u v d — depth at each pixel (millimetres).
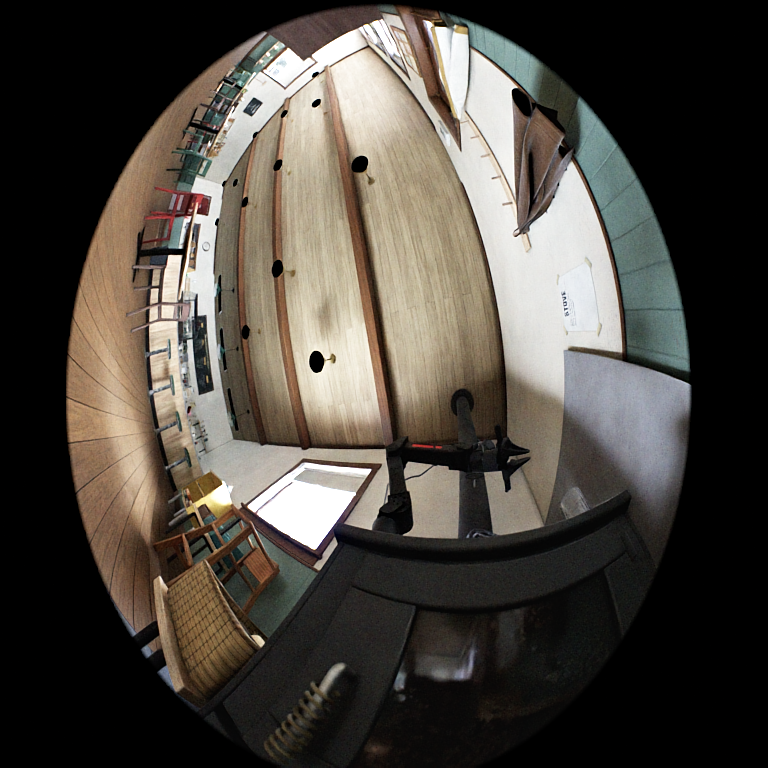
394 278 2148
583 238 229
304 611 172
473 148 742
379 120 1522
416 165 1629
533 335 920
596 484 287
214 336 4720
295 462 2756
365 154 1817
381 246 2116
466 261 1755
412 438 2470
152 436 1237
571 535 129
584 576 61
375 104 1397
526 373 1143
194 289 3709
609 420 247
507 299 1306
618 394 199
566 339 533
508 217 785
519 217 480
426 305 2066
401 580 192
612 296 176
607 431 256
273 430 3830
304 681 68
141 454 575
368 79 1117
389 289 2204
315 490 2159
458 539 231
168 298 1834
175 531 890
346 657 103
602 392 287
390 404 2434
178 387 2257
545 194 277
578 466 432
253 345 3636
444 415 2233
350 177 1903
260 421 3960
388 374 2436
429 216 1786
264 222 2900
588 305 319
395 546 259
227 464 3082
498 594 125
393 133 1551
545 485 801
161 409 1823
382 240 2092
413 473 1879
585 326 367
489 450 473
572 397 502
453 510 1248
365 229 2141
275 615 620
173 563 442
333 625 140
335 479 2241
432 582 177
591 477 327
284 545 1178
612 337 217
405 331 2235
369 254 2203
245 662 85
